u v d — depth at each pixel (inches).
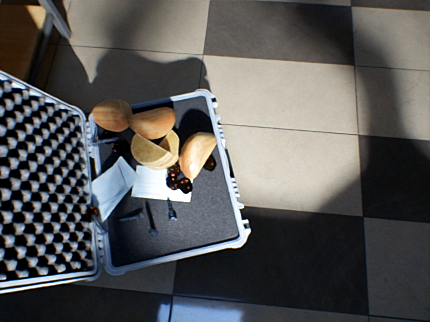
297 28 51.87
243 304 38.53
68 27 52.53
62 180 33.92
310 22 52.23
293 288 39.05
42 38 45.08
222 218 35.93
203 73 49.30
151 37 51.65
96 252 34.12
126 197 36.87
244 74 49.14
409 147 44.87
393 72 48.90
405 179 43.35
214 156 38.37
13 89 31.71
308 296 38.73
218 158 38.28
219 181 37.35
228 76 49.06
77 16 53.25
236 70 49.40
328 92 47.91
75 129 38.41
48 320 38.23
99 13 53.39
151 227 35.70
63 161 34.48
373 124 46.09
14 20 45.40
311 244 40.73
